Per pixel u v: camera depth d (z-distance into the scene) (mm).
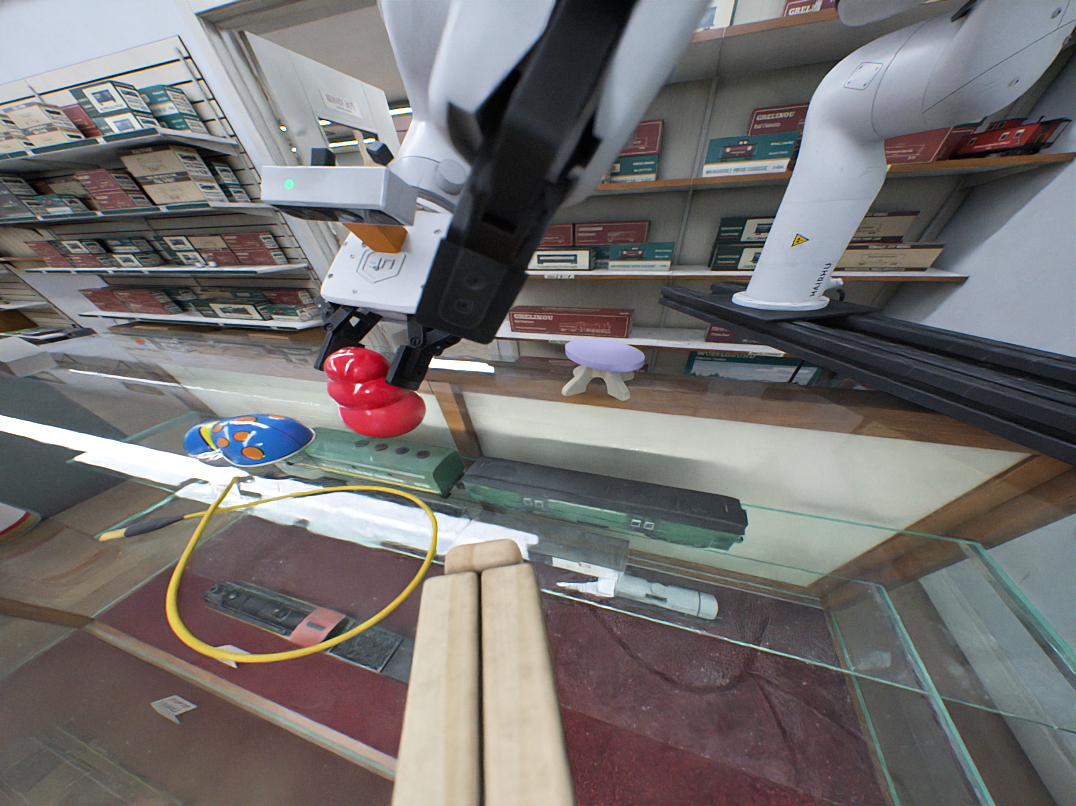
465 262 109
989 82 265
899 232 1175
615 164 1250
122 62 1536
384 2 170
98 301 2707
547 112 63
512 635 114
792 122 1052
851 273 1169
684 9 69
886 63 297
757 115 1061
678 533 383
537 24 68
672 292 636
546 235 1502
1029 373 314
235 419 260
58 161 1861
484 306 121
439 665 107
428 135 229
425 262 229
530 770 86
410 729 94
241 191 1815
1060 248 817
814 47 908
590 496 395
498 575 134
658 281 1607
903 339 395
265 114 1598
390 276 233
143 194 1888
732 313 500
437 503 636
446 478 478
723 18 879
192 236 2071
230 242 2026
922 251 1111
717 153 1070
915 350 387
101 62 1561
